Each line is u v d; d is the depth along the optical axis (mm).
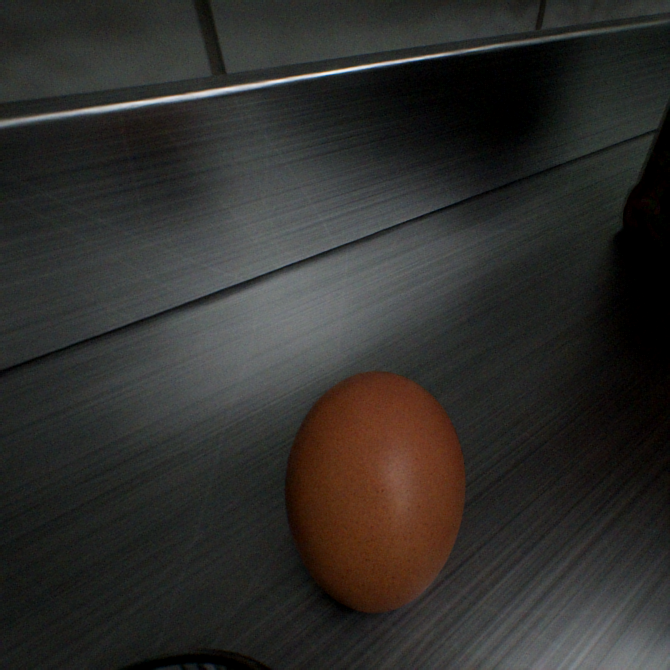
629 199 246
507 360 187
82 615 115
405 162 213
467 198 258
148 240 159
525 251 235
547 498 150
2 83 129
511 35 220
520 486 152
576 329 203
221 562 126
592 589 134
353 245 221
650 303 221
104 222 147
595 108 286
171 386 159
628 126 324
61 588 118
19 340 152
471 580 131
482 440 161
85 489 134
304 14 167
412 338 188
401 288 206
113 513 131
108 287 160
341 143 186
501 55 213
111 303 164
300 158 178
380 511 104
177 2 142
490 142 243
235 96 151
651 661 124
